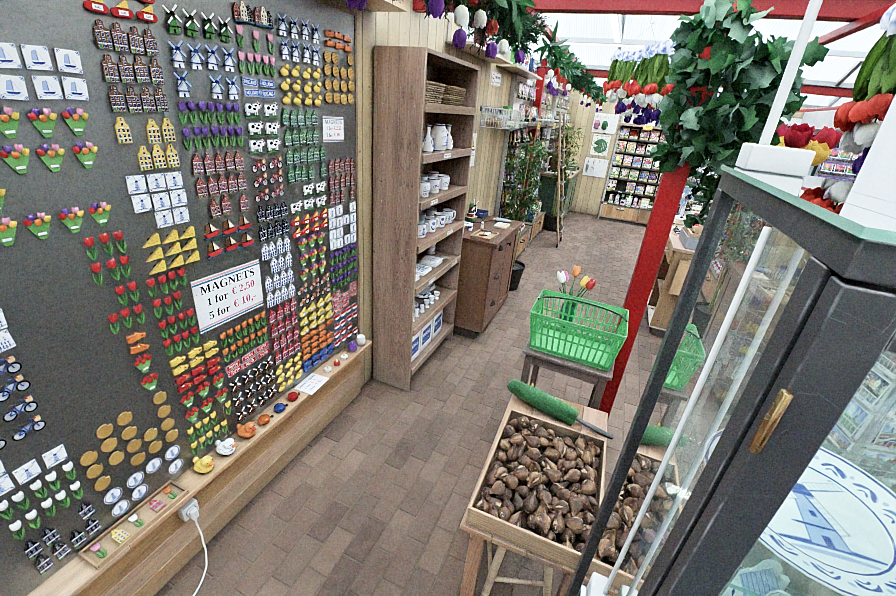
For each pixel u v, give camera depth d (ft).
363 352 8.777
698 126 5.058
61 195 3.212
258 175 5.016
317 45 5.377
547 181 23.181
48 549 3.710
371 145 7.201
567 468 4.622
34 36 2.816
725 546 0.981
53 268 3.279
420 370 9.878
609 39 13.026
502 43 4.905
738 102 4.833
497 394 9.264
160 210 3.998
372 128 7.102
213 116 4.253
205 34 3.948
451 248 10.186
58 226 3.244
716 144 5.091
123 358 3.998
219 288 4.872
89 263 3.521
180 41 3.729
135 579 4.657
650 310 13.256
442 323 11.035
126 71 3.397
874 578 1.232
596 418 5.811
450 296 10.147
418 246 7.671
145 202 3.825
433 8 3.001
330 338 7.312
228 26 4.125
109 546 4.094
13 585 3.486
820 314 0.742
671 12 5.873
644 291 6.586
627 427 8.590
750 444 0.849
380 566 5.580
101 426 3.919
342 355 7.567
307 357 6.796
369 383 9.242
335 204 6.540
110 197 3.553
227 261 4.898
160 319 4.271
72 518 3.862
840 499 1.524
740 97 5.691
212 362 4.994
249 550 5.609
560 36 14.349
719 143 5.088
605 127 25.228
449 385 9.426
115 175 3.547
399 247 7.760
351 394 8.562
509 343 11.359
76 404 3.681
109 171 3.495
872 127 3.573
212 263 4.708
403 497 6.622
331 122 5.998
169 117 3.856
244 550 5.602
